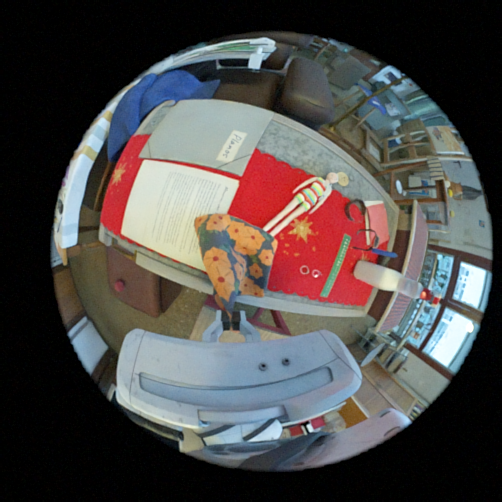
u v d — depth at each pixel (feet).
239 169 0.816
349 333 4.501
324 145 0.949
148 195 0.684
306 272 1.072
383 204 1.222
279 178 0.918
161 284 1.656
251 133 0.773
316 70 0.526
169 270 0.845
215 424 0.311
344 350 0.272
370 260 1.295
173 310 2.717
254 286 1.000
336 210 1.074
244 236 0.848
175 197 0.757
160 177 0.685
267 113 0.752
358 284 1.306
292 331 3.649
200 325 1.241
